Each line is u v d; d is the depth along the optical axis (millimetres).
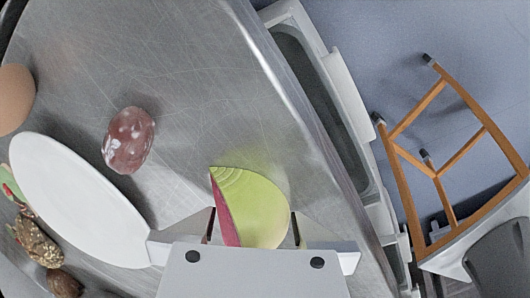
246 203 138
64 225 214
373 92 1057
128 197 181
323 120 619
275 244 151
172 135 141
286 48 517
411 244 1713
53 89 127
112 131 114
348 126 371
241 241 135
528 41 731
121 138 114
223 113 130
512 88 906
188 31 105
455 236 506
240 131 136
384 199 637
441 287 1100
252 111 128
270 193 149
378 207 607
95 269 312
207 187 163
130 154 119
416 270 1488
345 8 859
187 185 164
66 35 105
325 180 151
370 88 1047
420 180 1327
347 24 897
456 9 766
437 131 1129
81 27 102
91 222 203
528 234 399
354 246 129
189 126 136
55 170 164
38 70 118
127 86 124
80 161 136
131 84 123
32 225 252
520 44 758
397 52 935
